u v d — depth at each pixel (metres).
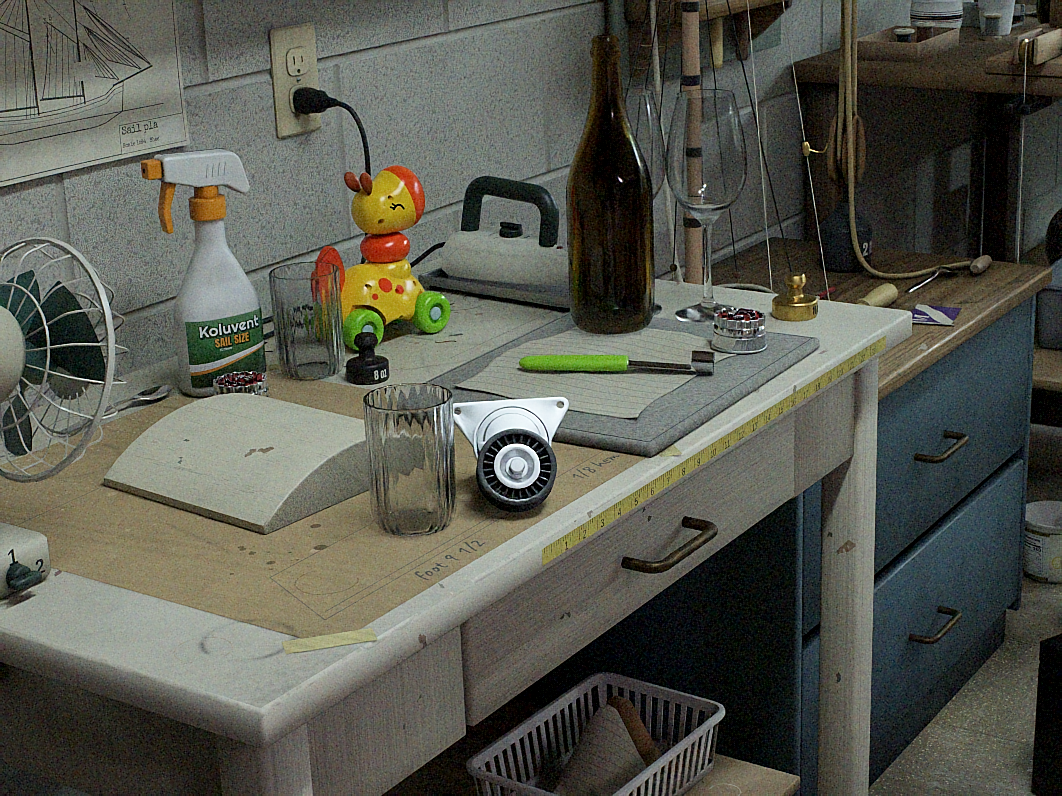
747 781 2.070
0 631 1.236
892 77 2.816
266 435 1.465
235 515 1.392
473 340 1.845
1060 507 3.117
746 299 1.952
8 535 1.298
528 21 2.295
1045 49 2.655
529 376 1.681
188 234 1.849
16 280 1.335
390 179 1.826
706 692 2.226
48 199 1.690
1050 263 3.553
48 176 1.686
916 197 3.424
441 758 2.147
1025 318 2.653
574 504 1.411
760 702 2.185
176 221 1.832
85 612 1.255
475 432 1.420
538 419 1.425
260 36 1.894
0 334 1.247
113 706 1.251
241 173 1.675
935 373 2.383
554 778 2.090
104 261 1.759
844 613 1.954
